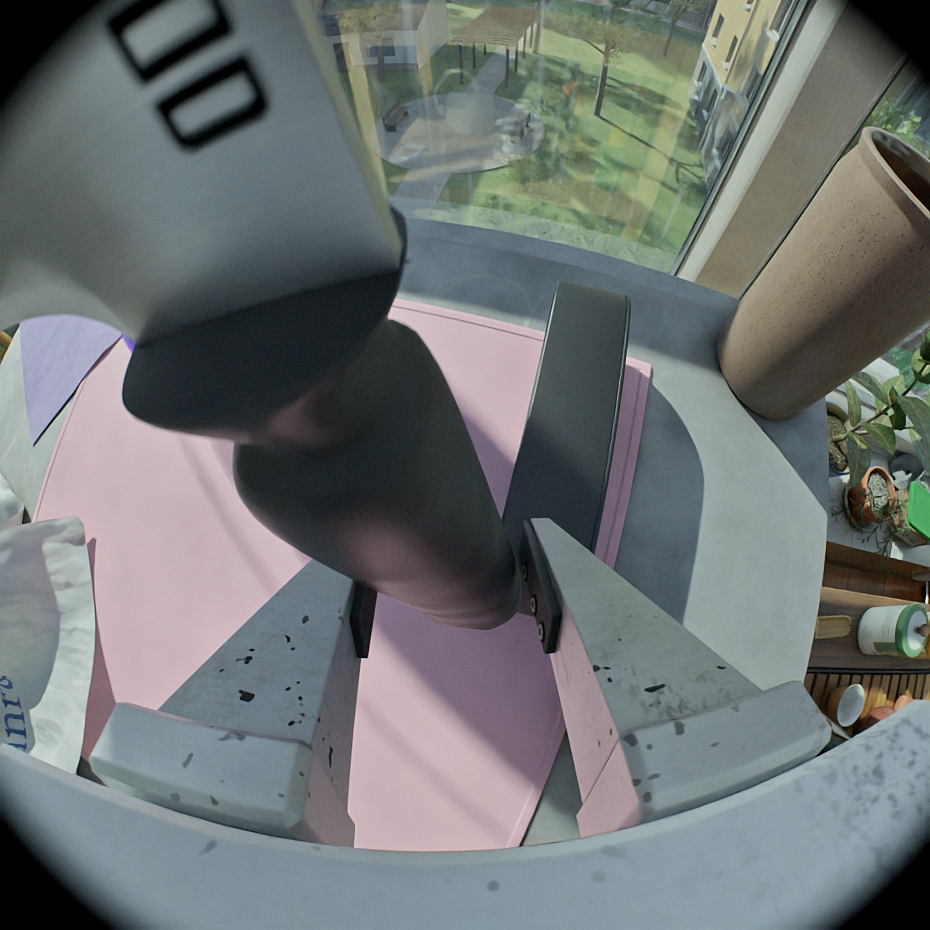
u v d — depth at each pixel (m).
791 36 0.223
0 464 0.237
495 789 0.182
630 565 0.218
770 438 0.236
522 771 0.185
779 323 0.180
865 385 0.509
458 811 0.178
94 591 0.208
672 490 0.228
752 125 0.351
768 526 0.221
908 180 0.106
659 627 0.064
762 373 0.210
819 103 0.262
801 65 0.238
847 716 0.385
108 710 0.185
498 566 0.074
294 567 0.216
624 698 0.051
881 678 0.422
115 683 0.191
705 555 0.218
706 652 0.057
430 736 0.192
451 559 0.052
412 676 0.201
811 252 0.141
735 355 0.226
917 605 0.357
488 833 0.174
